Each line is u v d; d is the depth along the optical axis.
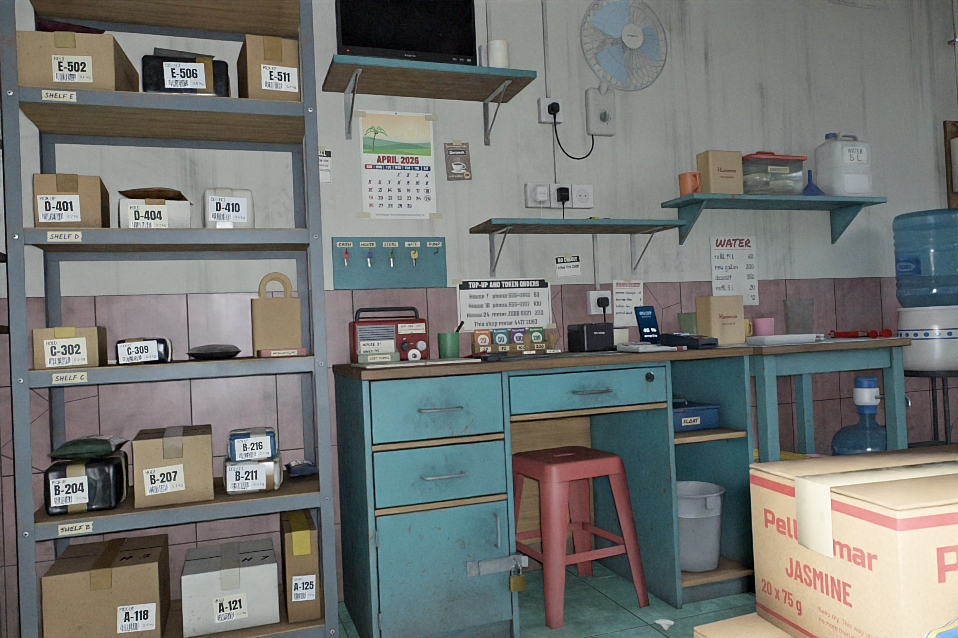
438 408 1.900
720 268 2.853
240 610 1.927
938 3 3.284
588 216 2.674
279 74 1.970
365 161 2.405
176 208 1.898
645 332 2.590
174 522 1.824
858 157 2.887
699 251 2.828
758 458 2.893
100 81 1.826
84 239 1.776
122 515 1.787
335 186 2.375
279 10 2.136
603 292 2.651
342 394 2.197
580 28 2.685
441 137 2.498
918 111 3.225
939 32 3.281
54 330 1.774
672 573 2.174
